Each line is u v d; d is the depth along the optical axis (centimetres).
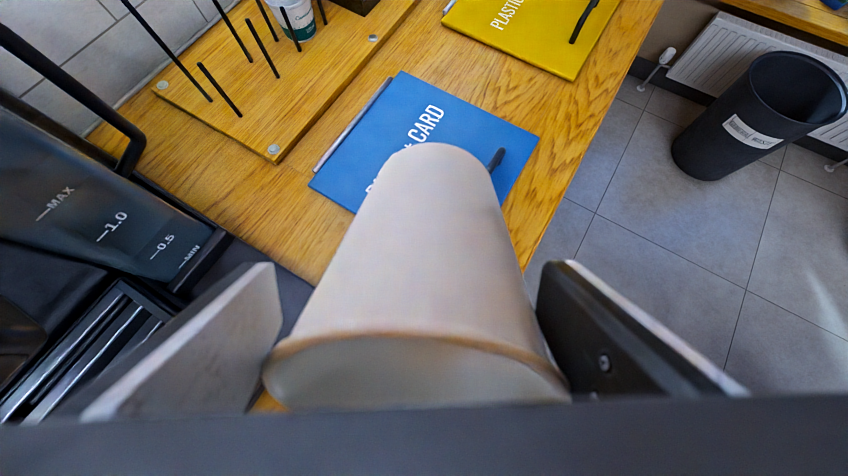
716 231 138.3
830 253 135.4
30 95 40.3
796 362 121.4
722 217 140.5
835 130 133.5
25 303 28.5
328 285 8.7
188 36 52.1
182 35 51.3
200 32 52.8
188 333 5.8
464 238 9.3
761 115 111.5
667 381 5.0
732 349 122.7
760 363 121.2
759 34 122.0
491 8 54.5
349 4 52.3
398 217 9.8
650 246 135.9
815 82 117.7
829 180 146.7
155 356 5.2
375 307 7.2
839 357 122.1
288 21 45.8
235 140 45.7
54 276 29.4
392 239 9.0
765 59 118.0
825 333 124.9
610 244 136.1
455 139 45.9
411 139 45.8
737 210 141.6
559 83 50.4
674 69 145.8
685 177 146.9
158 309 33.0
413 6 54.9
